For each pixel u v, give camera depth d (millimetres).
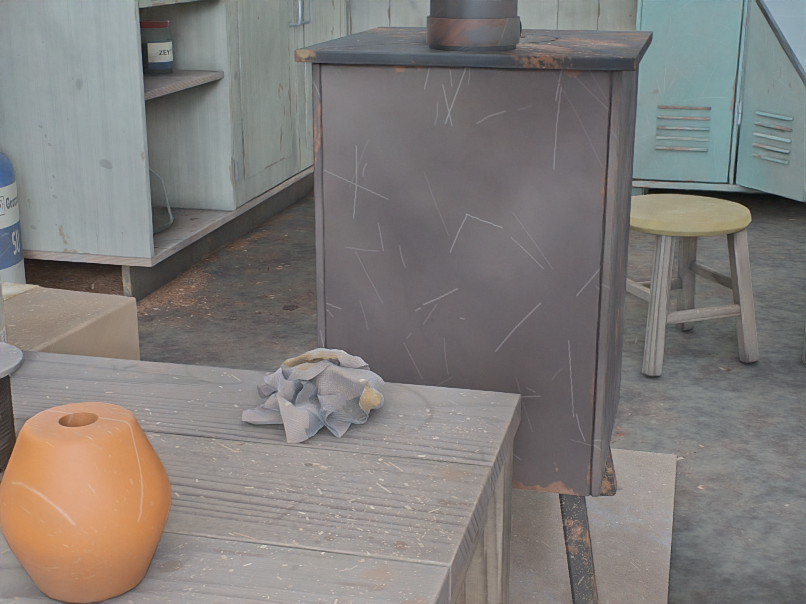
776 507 1816
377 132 1419
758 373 2371
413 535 760
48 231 2783
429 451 883
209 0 3063
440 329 1471
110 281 2997
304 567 721
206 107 3147
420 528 769
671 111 3538
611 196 1374
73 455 650
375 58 1379
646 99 3545
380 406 947
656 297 2313
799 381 2329
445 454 878
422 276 1457
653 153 3585
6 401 837
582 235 1395
